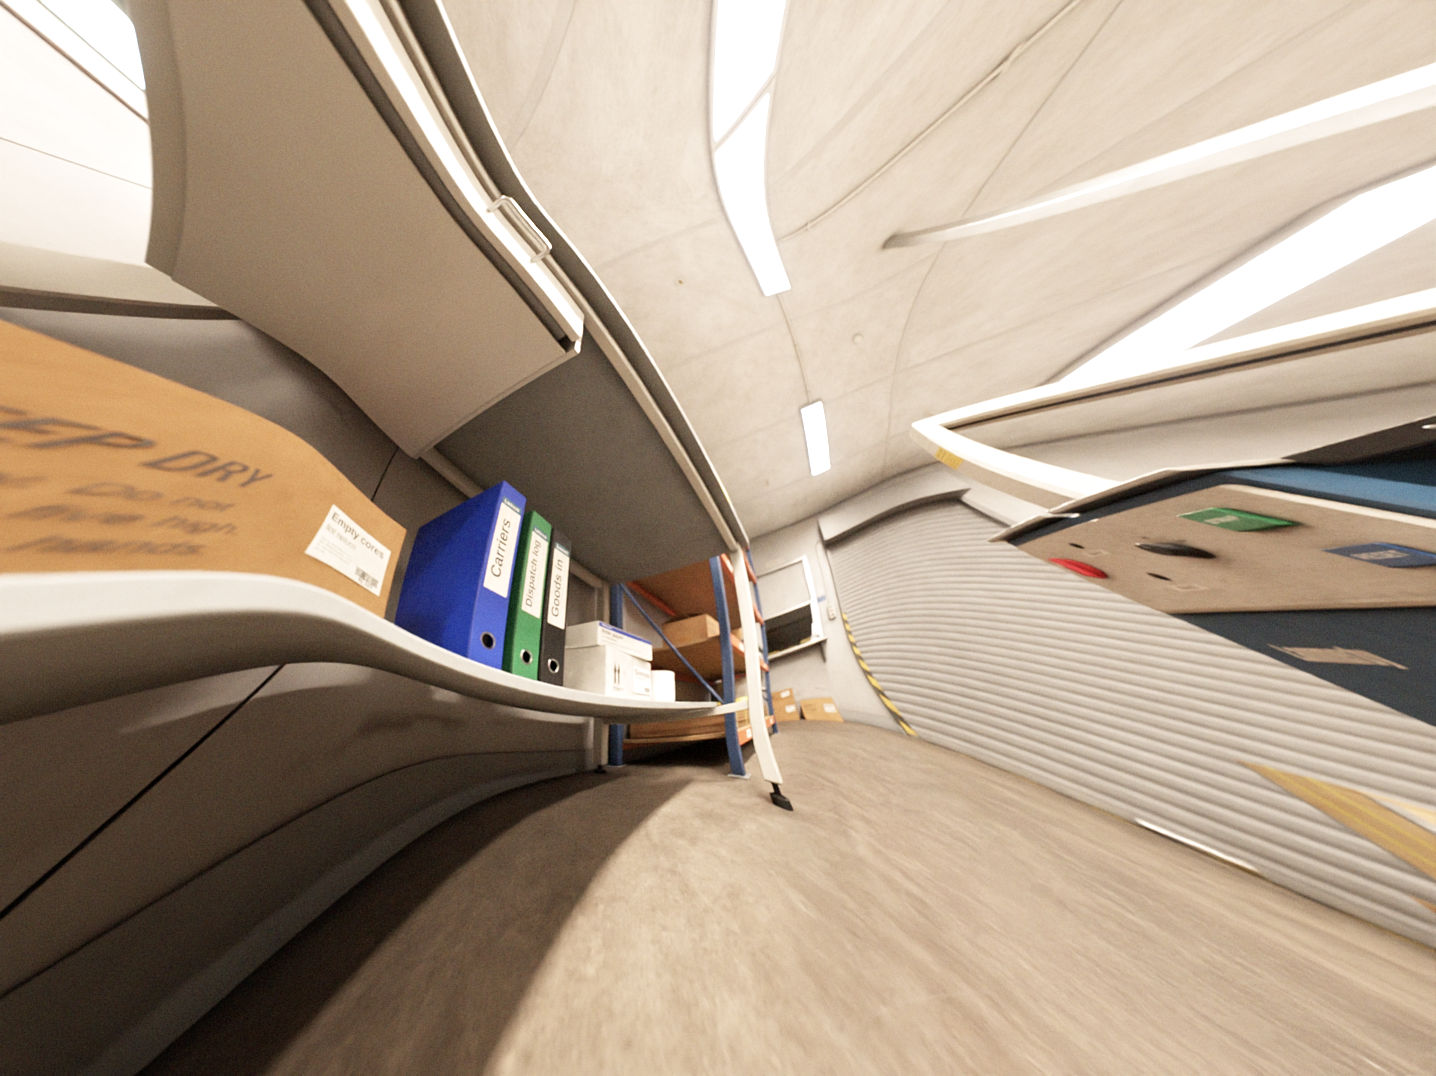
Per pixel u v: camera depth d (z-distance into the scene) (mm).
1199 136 1981
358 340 450
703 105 1566
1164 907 984
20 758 356
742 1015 308
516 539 526
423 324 451
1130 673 2584
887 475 4029
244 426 242
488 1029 295
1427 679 859
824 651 3225
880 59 1581
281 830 416
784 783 748
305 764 432
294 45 277
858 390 2995
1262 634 928
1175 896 1127
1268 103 1963
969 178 1871
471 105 360
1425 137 2169
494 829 485
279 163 315
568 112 1572
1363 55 1937
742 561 1111
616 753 973
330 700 455
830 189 1794
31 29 596
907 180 1822
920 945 438
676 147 1648
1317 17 1835
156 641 172
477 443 848
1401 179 2229
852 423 3358
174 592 140
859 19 1522
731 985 321
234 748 402
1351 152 2151
